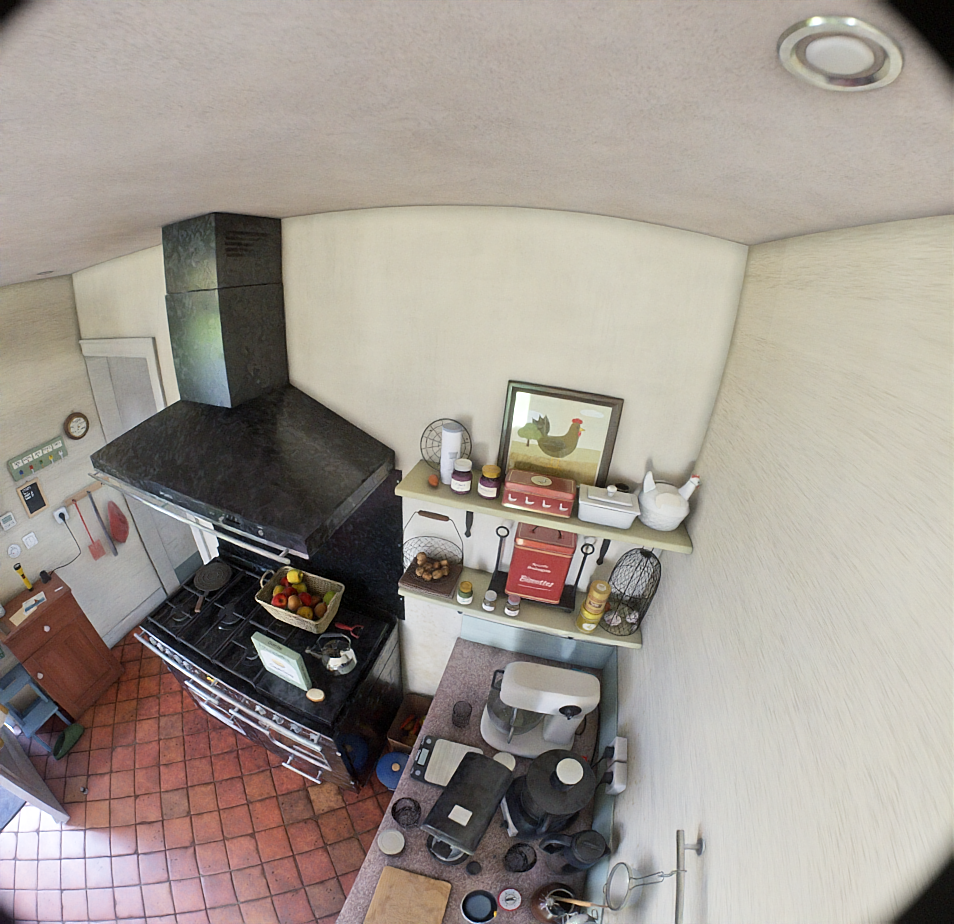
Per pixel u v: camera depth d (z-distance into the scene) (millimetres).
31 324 1259
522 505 997
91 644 1606
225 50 167
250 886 994
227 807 1318
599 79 221
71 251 823
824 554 386
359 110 318
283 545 854
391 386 1151
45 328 1347
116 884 760
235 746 1634
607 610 1173
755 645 496
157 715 1662
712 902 280
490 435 1126
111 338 1470
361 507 1393
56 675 1342
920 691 170
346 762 1245
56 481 1578
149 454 1007
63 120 173
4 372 1170
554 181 567
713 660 618
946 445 202
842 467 377
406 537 1399
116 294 1351
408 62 223
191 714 1736
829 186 258
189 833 1134
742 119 213
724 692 538
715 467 831
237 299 935
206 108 254
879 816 145
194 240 816
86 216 514
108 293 1366
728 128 238
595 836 668
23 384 1292
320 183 632
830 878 150
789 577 457
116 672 1764
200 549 1947
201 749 1563
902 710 182
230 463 933
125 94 179
